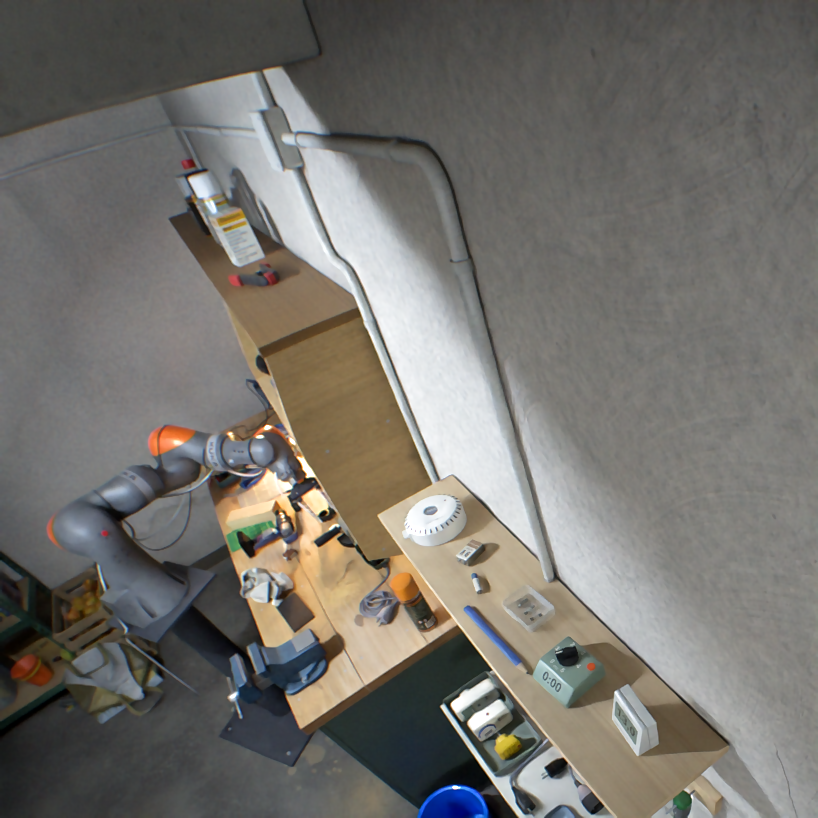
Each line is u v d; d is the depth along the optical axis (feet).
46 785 7.082
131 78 1.245
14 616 6.893
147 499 5.160
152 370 7.289
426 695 5.451
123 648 7.712
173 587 5.553
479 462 2.882
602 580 2.428
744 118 0.714
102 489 4.816
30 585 7.325
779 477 1.174
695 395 1.222
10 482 6.673
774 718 1.889
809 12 0.555
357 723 4.985
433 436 3.381
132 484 4.972
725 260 0.919
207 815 6.896
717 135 0.764
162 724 7.765
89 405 6.925
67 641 7.349
